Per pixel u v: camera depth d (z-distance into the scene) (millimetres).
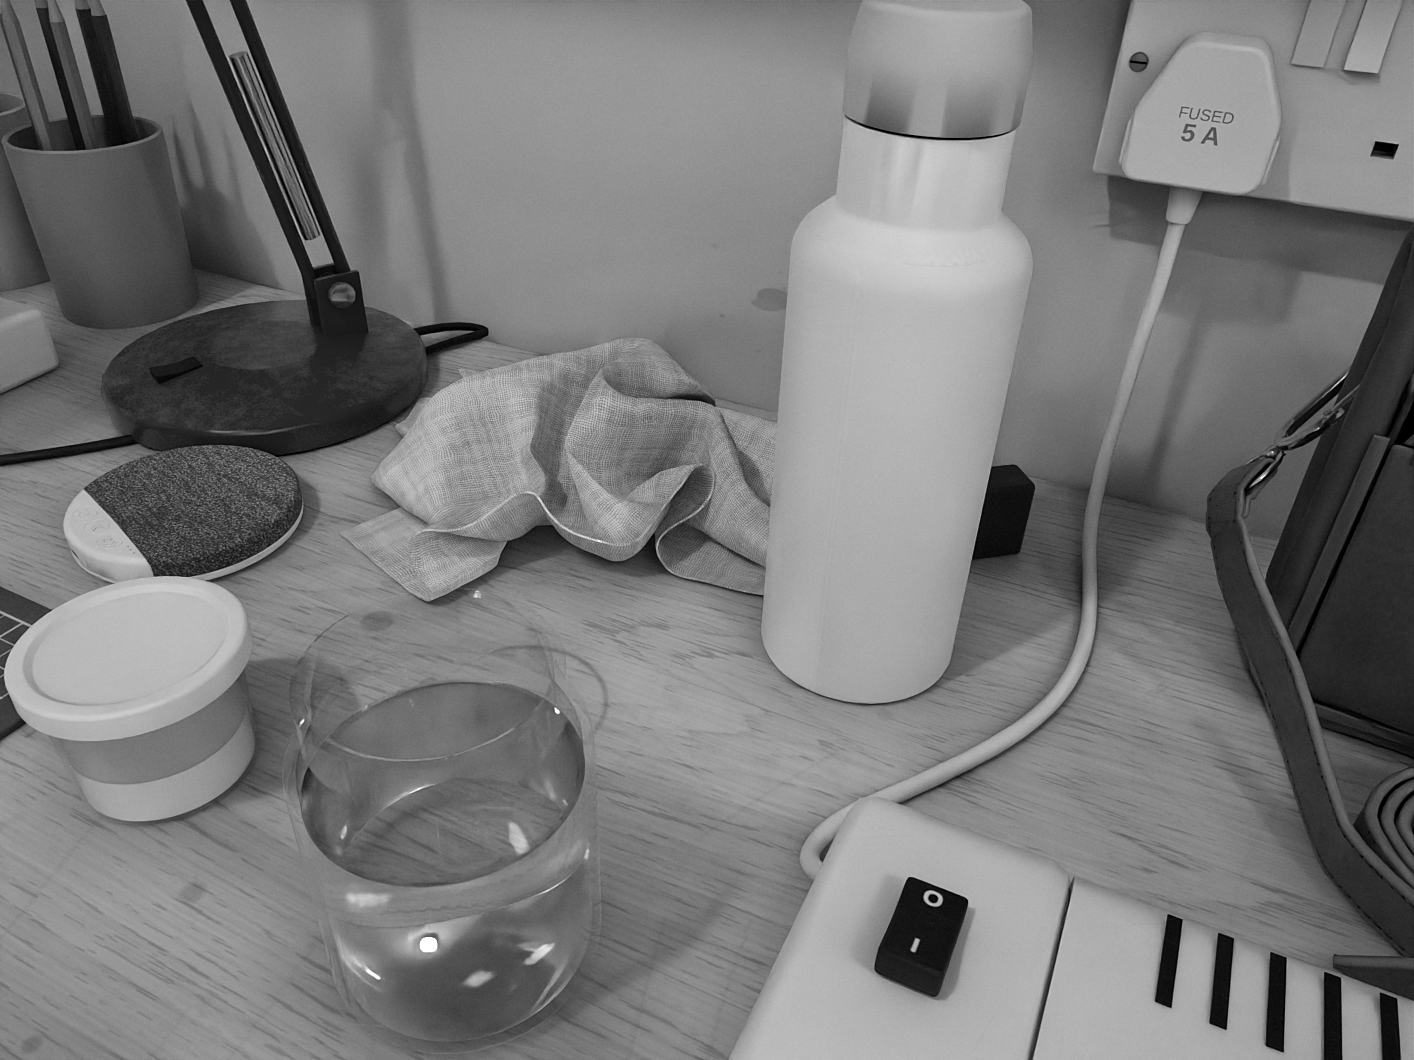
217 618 339
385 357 566
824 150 503
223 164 670
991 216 308
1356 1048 204
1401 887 306
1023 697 396
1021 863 235
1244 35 390
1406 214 396
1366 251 429
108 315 622
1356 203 401
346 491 494
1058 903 228
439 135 591
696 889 322
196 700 313
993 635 425
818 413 334
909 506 340
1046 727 383
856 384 320
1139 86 412
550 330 625
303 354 554
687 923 312
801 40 482
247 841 331
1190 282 463
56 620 333
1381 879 312
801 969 212
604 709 383
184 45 636
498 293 628
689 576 446
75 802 341
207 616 339
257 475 474
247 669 394
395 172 616
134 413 514
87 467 503
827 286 312
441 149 595
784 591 381
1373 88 382
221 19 615
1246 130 383
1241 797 359
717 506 452
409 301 661
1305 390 465
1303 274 443
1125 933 223
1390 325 316
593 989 294
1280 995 212
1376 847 321
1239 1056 202
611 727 376
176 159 685
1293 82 391
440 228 622
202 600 346
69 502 479
